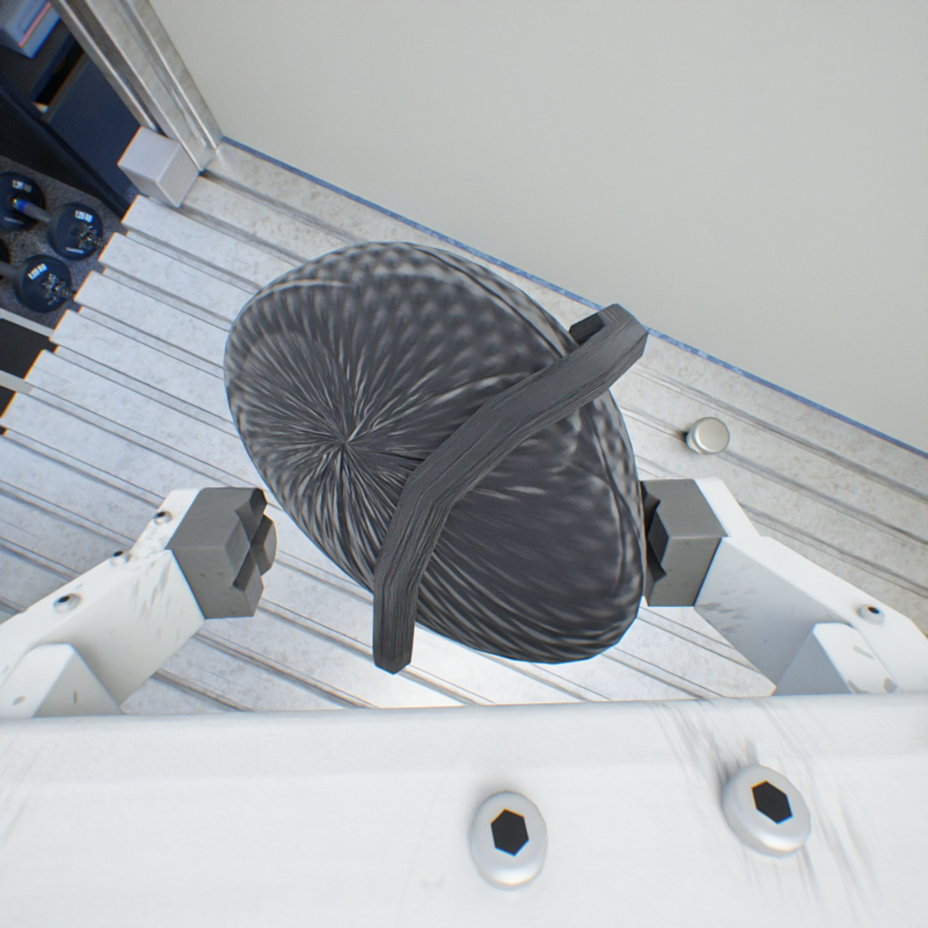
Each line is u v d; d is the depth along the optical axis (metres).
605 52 0.244
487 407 0.065
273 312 0.080
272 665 0.414
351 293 0.080
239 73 0.371
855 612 0.068
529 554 0.071
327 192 0.460
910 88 0.206
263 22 0.317
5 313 1.104
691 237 0.334
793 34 0.205
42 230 1.185
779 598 0.075
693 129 0.262
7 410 0.417
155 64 0.375
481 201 0.392
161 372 0.429
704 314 0.407
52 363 0.424
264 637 0.406
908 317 0.320
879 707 0.051
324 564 0.416
